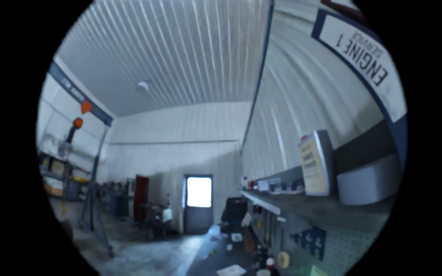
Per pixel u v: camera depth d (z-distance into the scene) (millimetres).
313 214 116
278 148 836
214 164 3556
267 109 1047
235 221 1780
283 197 302
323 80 306
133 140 4193
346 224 51
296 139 573
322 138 216
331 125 303
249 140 2136
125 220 2285
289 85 585
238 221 1775
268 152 1081
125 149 4018
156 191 3212
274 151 922
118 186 3250
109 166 3666
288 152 666
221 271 475
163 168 3569
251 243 823
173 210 2914
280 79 688
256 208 1158
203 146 3858
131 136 4301
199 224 2850
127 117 4898
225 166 3504
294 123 560
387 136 69
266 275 332
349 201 71
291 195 307
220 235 1240
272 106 912
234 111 4427
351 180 77
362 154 142
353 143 176
